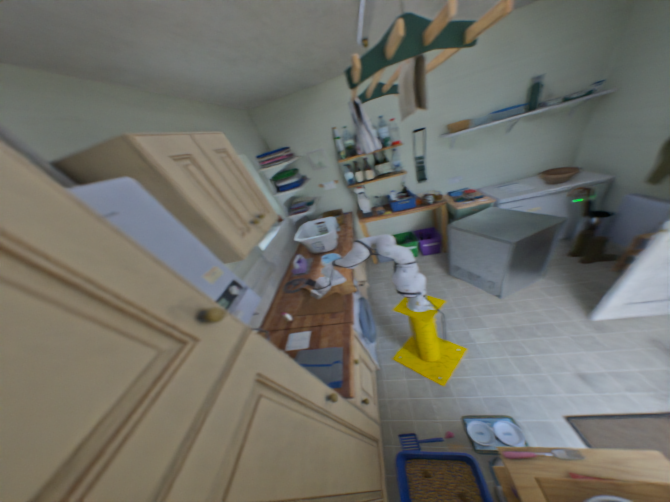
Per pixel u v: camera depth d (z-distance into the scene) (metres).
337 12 0.938
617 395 1.280
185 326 0.350
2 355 0.189
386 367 1.796
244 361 0.447
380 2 0.965
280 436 0.487
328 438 0.690
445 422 1.386
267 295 1.620
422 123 2.195
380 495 1.031
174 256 0.673
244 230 1.038
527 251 1.701
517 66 1.868
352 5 0.921
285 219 2.304
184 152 0.802
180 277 0.367
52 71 0.753
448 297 2.256
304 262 1.930
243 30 0.858
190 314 0.364
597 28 1.695
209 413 0.347
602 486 0.392
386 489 1.205
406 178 2.603
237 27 0.828
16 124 0.644
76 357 0.230
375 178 2.476
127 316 0.288
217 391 0.373
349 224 2.560
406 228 3.122
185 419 0.312
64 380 0.218
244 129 2.009
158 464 0.269
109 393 0.246
